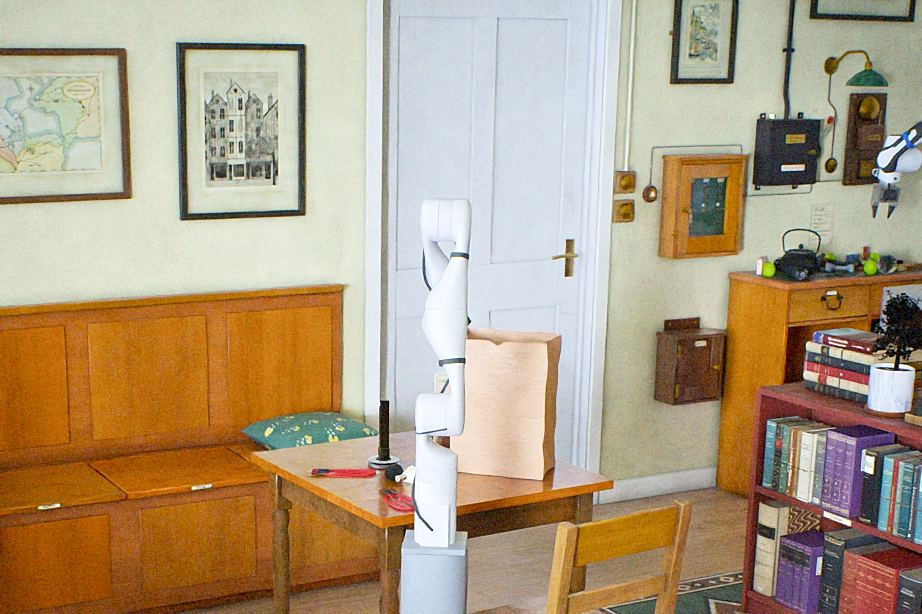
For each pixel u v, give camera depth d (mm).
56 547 4924
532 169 6063
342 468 4160
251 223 5474
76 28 5027
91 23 5046
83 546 4965
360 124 5576
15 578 4885
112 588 5053
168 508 5071
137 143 5213
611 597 3582
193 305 5405
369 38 5493
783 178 6419
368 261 5707
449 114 5836
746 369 6482
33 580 4915
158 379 5405
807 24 6399
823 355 4943
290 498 4247
